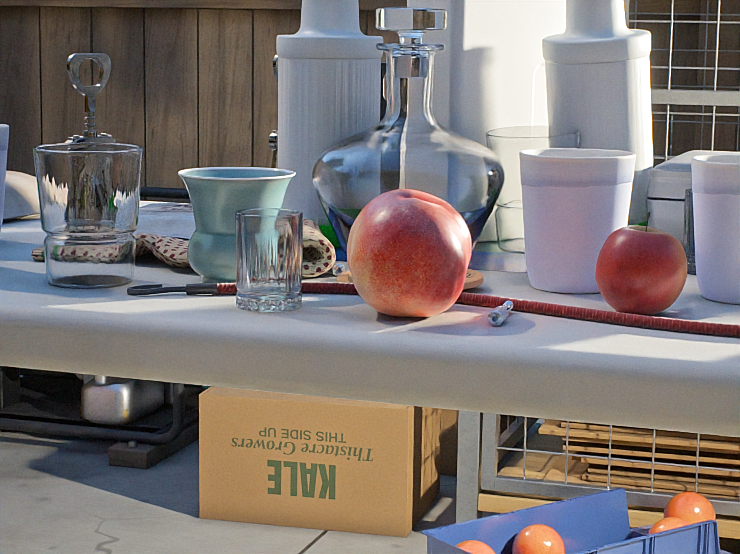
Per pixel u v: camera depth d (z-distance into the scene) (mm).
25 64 4068
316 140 1370
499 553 2552
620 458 2797
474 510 2879
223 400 2990
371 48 1372
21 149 4108
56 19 4022
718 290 1139
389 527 2949
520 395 979
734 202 1117
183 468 3372
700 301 1148
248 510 3012
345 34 1373
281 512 2996
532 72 1435
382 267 1039
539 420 3814
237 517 3019
